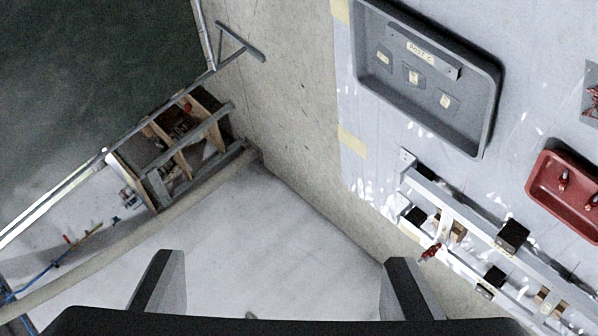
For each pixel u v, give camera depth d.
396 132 0.982
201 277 3.643
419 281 0.164
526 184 0.775
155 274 0.156
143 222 3.871
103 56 2.405
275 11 2.690
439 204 0.951
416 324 0.118
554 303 0.880
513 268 0.977
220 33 3.169
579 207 0.751
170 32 2.642
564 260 0.855
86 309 0.111
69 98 2.384
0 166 2.251
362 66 0.901
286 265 3.697
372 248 3.634
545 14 0.610
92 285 3.586
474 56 0.717
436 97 0.834
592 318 0.826
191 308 3.516
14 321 3.397
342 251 3.753
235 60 3.366
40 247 3.736
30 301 3.040
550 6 0.598
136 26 2.456
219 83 3.783
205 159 4.172
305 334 0.112
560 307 0.892
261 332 0.111
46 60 2.176
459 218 0.932
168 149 3.618
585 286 0.854
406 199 1.096
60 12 2.115
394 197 1.133
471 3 0.680
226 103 3.915
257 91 3.408
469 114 0.806
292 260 3.717
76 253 3.720
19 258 3.678
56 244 3.754
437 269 3.150
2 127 2.165
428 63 0.781
